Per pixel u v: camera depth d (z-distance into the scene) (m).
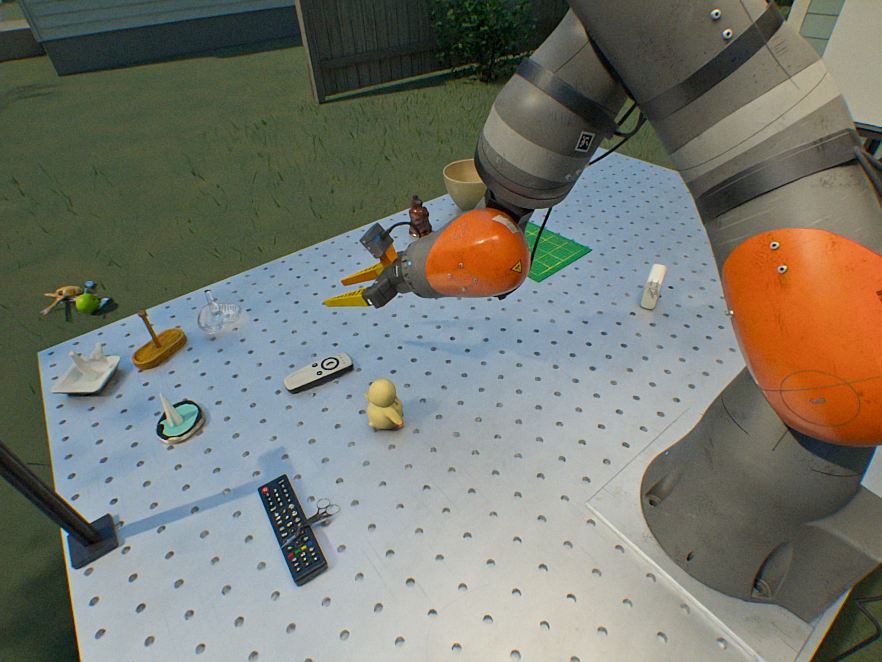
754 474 0.514
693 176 0.437
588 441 0.792
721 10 0.355
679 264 1.184
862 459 0.490
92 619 0.611
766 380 0.409
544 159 0.522
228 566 0.659
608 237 1.302
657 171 1.631
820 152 0.365
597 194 1.511
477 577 0.633
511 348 0.976
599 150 1.806
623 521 0.672
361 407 0.873
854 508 0.514
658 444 0.769
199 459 0.800
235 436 0.843
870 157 0.355
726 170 0.405
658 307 1.057
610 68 0.490
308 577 0.632
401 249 1.303
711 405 0.597
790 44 0.366
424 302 1.112
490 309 1.080
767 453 0.511
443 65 5.912
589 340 0.984
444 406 0.866
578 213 1.418
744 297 0.412
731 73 0.372
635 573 0.626
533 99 0.496
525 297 1.108
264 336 1.044
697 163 0.424
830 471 0.488
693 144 0.417
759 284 0.397
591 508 0.692
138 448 0.823
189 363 0.987
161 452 0.815
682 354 0.939
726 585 0.583
